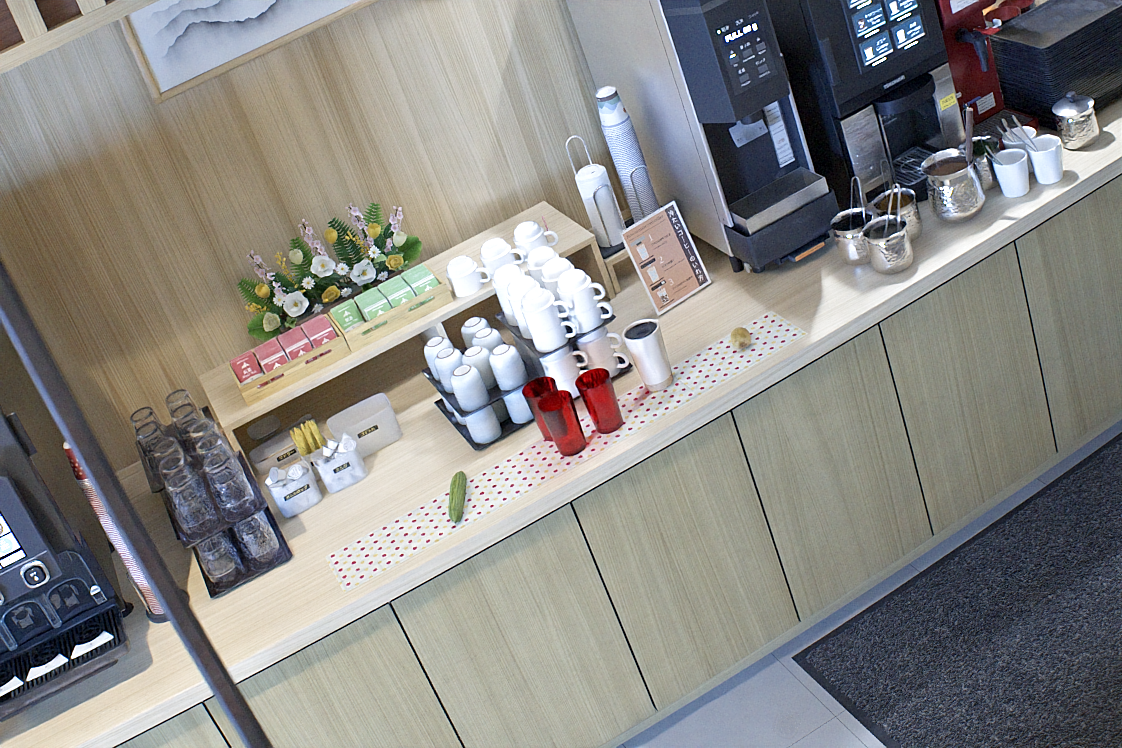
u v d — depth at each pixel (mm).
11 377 3160
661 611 3390
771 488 3433
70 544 2876
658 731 3532
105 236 3675
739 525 3421
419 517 3226
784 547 3494
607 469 3196
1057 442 3800
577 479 3170
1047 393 3738
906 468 3594
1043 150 3652
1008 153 3643
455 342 3921
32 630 3039
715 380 3336
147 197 3697
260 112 3767
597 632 3330
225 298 3843
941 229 3599
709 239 3796
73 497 3202
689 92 3486
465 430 3492
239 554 3312
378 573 3082
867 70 3633
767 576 3495
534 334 3408
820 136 3782
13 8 2494
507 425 3451
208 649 329
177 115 3680
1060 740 3062
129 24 3559
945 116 3775
